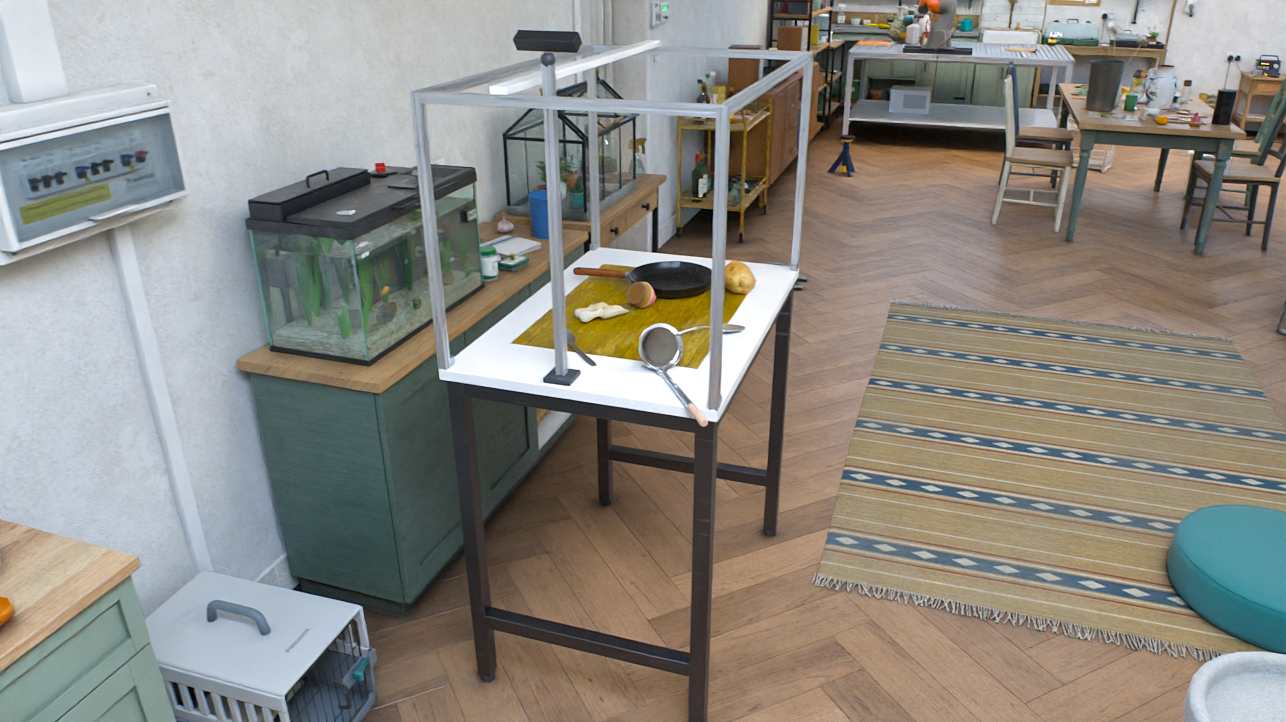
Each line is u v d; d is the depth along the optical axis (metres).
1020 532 2.897
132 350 2.029
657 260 2.621
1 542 1.613
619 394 1.847
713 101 5.831
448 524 2.648
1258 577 2.442
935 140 8.685
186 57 2.059
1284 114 5.531
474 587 2.204
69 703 1.494
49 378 1.840
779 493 3.125
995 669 2.356
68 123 1.663
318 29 2.468
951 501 3.063
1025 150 6.074
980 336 4.343
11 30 1.623
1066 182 5.785
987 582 2.672
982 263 5.347
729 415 3.642
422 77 2.975
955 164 7.741
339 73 2.578
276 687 1.905
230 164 2.234
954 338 4.322
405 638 2.477
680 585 2.680
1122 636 2.454
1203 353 4.152
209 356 2.254
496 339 2.106
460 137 3.254
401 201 2.295
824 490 3.140
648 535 2.908
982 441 3.429
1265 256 5.468
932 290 4.934
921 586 2.658
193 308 2.184
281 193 2.243
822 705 2.251
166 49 2.003
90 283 1.903
